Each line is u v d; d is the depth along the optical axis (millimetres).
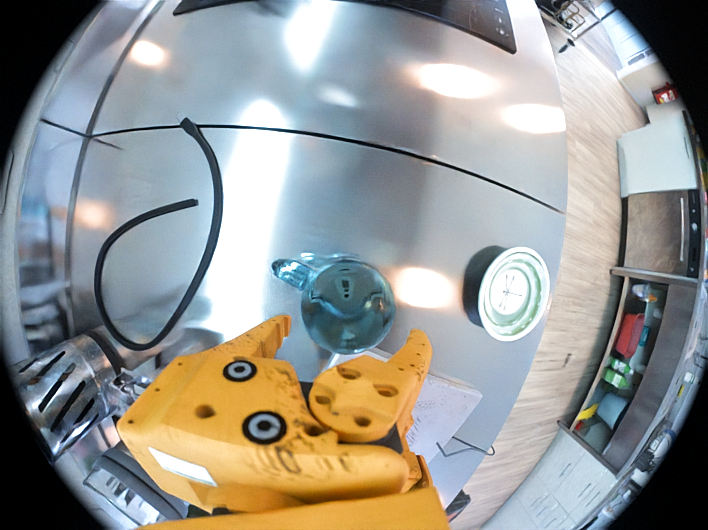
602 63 1034
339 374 52
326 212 207
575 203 1125
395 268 215
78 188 180
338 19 186
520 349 233
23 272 100
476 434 243
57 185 144
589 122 1083
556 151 215
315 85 195
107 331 202
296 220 206
